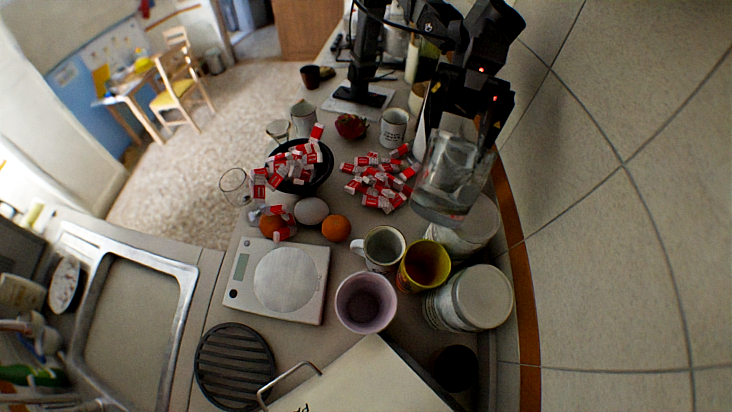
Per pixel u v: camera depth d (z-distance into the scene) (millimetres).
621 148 145
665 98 88
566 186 231
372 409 210
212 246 1382
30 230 343
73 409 150
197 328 369
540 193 285
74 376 233
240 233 490
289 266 427
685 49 56
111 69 1336
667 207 94
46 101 712
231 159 1809
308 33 2439
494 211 334
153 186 1654
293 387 327
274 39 3432
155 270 440
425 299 383
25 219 454
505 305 256
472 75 235
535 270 275
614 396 96
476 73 230
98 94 1305
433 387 210
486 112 266
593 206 184
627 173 140
